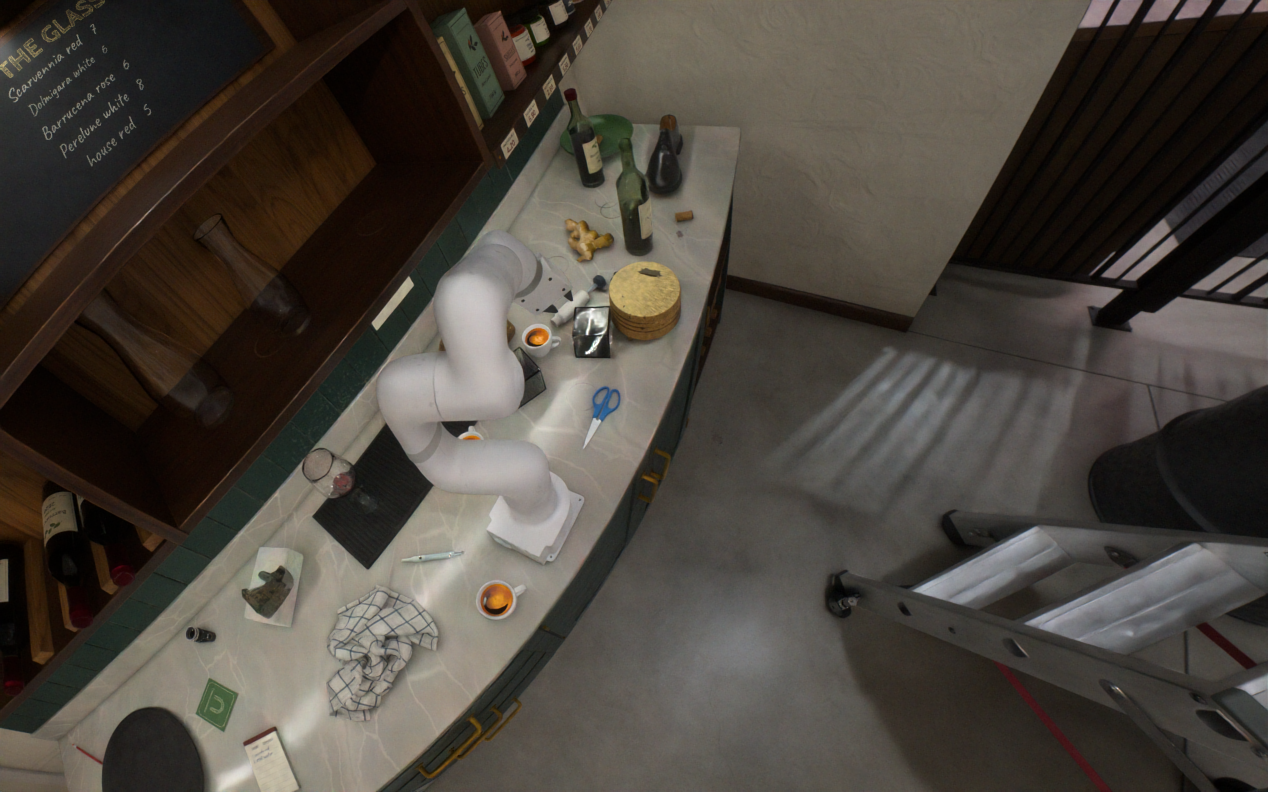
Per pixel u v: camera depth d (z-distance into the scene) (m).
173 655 0.856
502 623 0.556
